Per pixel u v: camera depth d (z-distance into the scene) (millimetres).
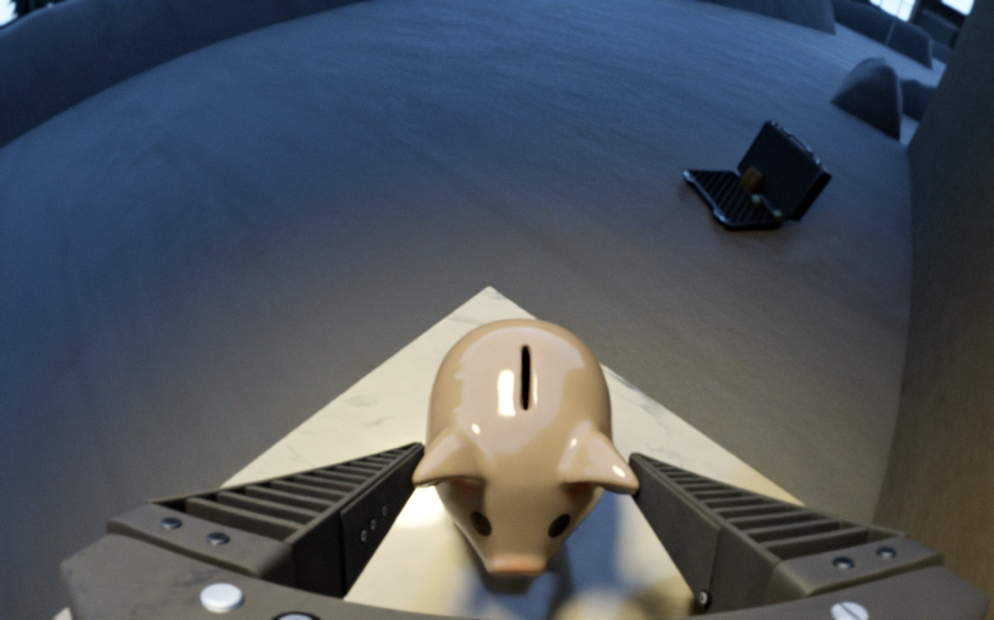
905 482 925
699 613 215
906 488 902
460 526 196
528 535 182
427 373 325
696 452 291
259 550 64
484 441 184
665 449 292
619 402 317
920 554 57
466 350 219
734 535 86
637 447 293
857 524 80
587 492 189
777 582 65
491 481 179
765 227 1858
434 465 162
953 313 1144
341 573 92
